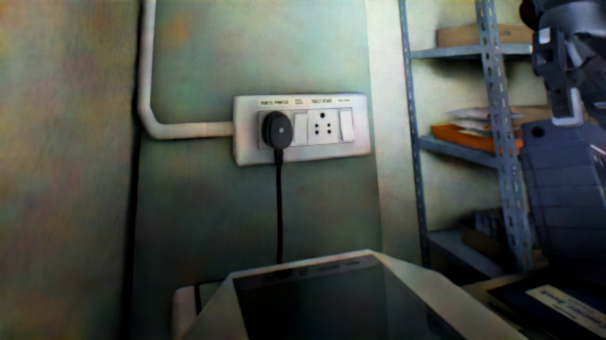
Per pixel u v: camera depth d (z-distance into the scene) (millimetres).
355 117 473
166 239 418
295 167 479
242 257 438
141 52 430
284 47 510
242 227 445
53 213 159
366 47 549
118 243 367
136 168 518
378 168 1380
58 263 170
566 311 395
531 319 383
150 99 445
